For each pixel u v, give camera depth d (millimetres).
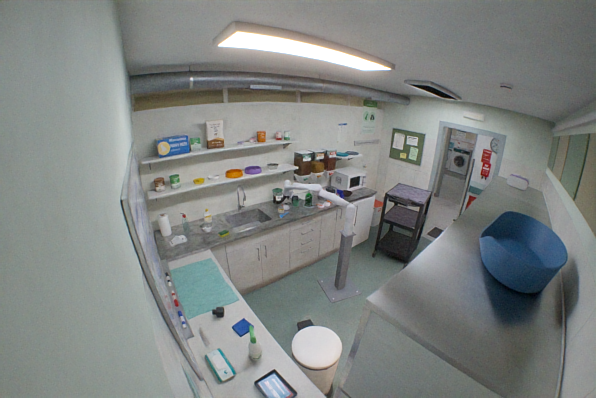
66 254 102
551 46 363
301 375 1047
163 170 2128
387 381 648
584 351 224
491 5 342
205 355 1086
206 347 1158
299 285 2913
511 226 926
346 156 3430
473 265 781
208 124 2135
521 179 1788
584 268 436
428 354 501
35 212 71
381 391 682
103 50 285
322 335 1485
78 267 117
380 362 661
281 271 2876
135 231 446
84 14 133
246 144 2455
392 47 1014
